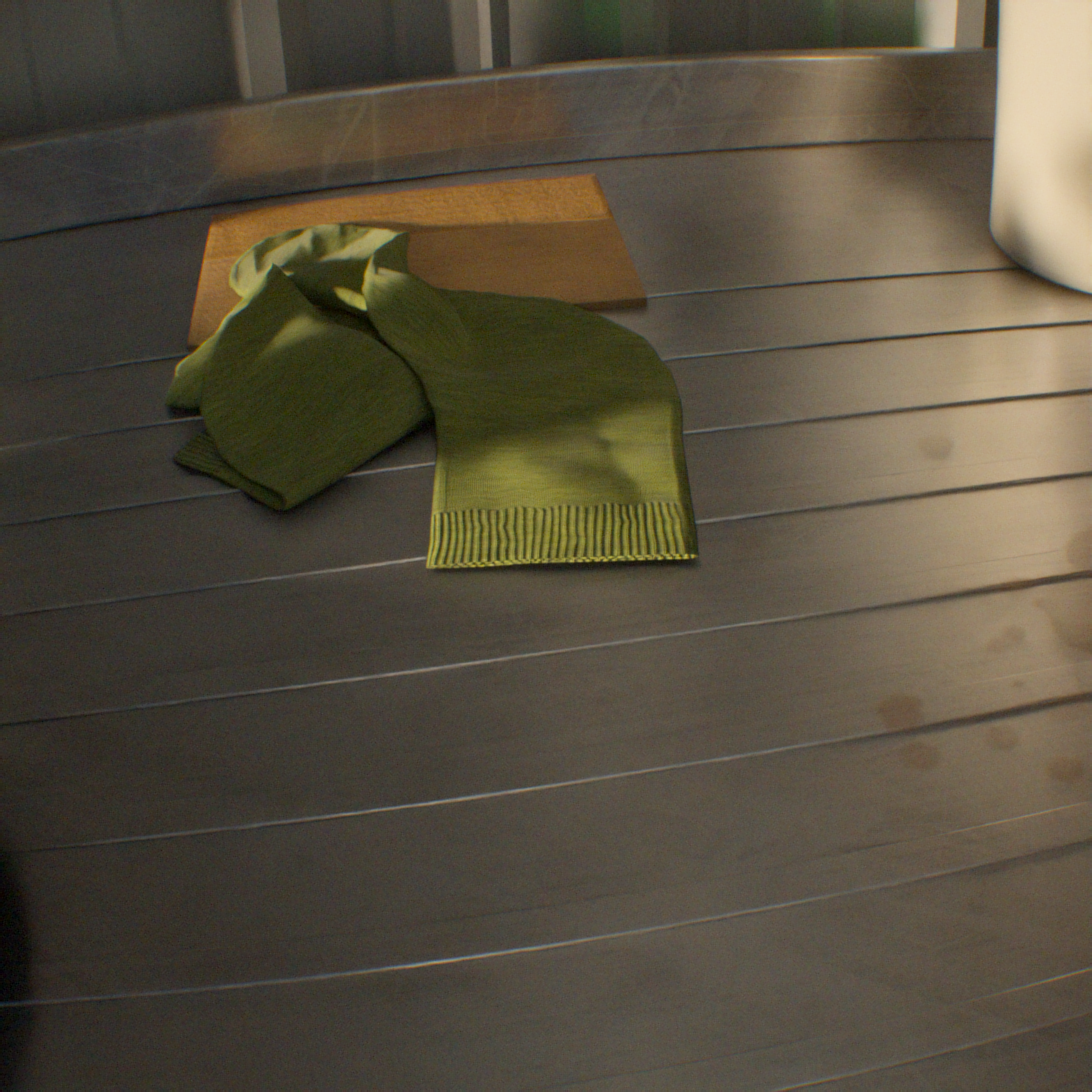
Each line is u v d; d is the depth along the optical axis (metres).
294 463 0.446
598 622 0.393
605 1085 0.278
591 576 0.411
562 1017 0.294
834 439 0.463
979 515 0.428
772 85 0.642
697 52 0.719
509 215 0.599
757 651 0.383
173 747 0.361
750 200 0.615
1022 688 0.365
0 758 0.358
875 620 0.391
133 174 0.615
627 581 0.409
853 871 0.320
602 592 0.405
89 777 0.352
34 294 0.575
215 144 0.614
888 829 0.331
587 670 0.380
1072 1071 0.273
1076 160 0.507
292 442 0.457
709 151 0.662
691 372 0.498
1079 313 0.528
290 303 0.514
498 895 0.321
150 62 0.669
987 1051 0.279
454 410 0.463
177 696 0.374
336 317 0.526
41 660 0.389
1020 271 0.559
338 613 0.402
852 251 0.573
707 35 0.714
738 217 0.600
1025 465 0.446
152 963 0.304
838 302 0.537
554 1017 0.294
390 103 0.618
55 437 0.480
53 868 0.328
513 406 0.469
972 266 0.559
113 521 0.441
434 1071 0.283
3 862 0.329
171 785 0.350
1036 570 0.404
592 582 0.409
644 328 0.524
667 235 0.587
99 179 0.613
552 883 0.323
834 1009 0.291
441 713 0.369
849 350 0.508
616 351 0.503
